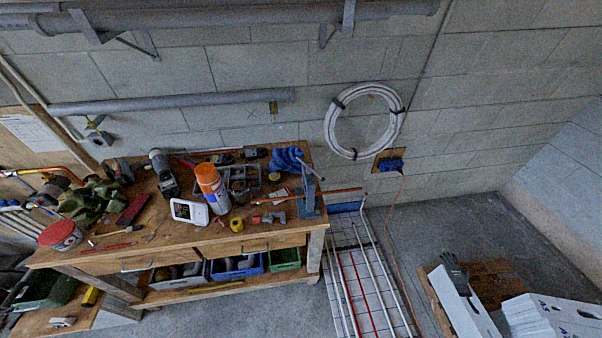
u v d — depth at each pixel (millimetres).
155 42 830
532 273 1555
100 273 913
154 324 1353
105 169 1015
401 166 1466
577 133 1495
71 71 857
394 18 894
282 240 946
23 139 1006
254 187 963
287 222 880
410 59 1028
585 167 1475
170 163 1137
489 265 1484
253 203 889
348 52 964
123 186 1004
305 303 1429
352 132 1298
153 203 953
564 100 1371
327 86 1063
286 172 1084
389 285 1462
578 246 1554
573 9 976
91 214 902
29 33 757
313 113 1162
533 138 1599
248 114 1109
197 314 1389
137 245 814
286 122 1178
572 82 1275
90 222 875
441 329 1320
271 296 1460
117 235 844
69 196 857
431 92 1179
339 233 1756
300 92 1065
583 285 1496
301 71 993
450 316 1257
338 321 1333
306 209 881
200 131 1138
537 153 1738
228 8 642
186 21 593
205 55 887
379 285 1477
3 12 661
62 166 1088
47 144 1041
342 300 1414
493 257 1638
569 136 1538
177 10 627
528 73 1185
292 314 1386
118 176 967
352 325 1318
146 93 960
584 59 1174
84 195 889
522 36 1031
